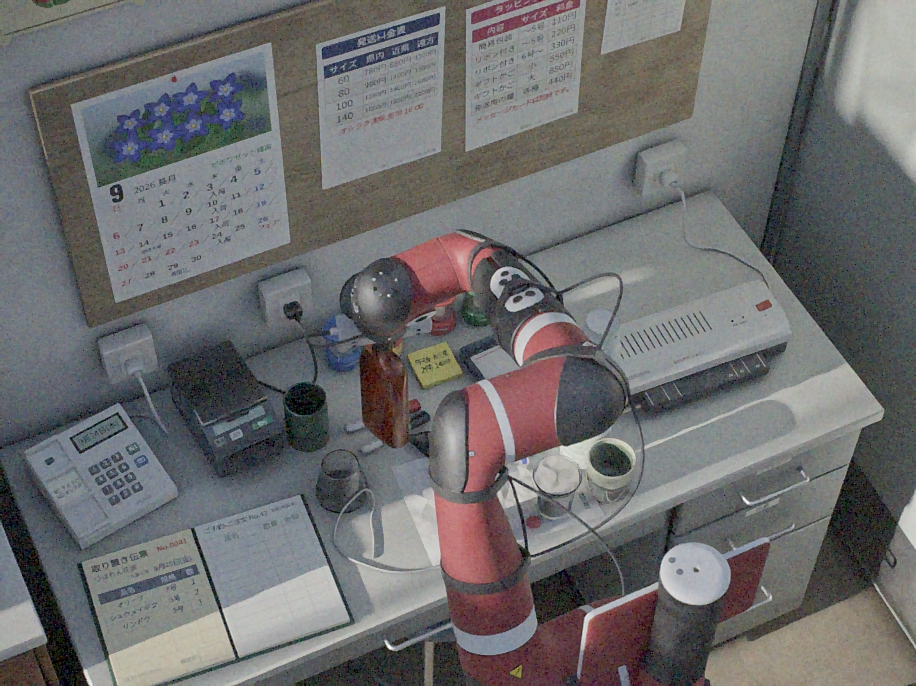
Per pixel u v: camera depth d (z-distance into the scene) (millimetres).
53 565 2728
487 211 2990
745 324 2943
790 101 3154
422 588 2714
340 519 2788
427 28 2570
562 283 3092
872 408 2937
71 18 2274
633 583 3186
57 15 2260
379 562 2741
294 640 2652
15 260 2564
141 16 2332
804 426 2913
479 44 2646
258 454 2792
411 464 2853
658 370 2897
